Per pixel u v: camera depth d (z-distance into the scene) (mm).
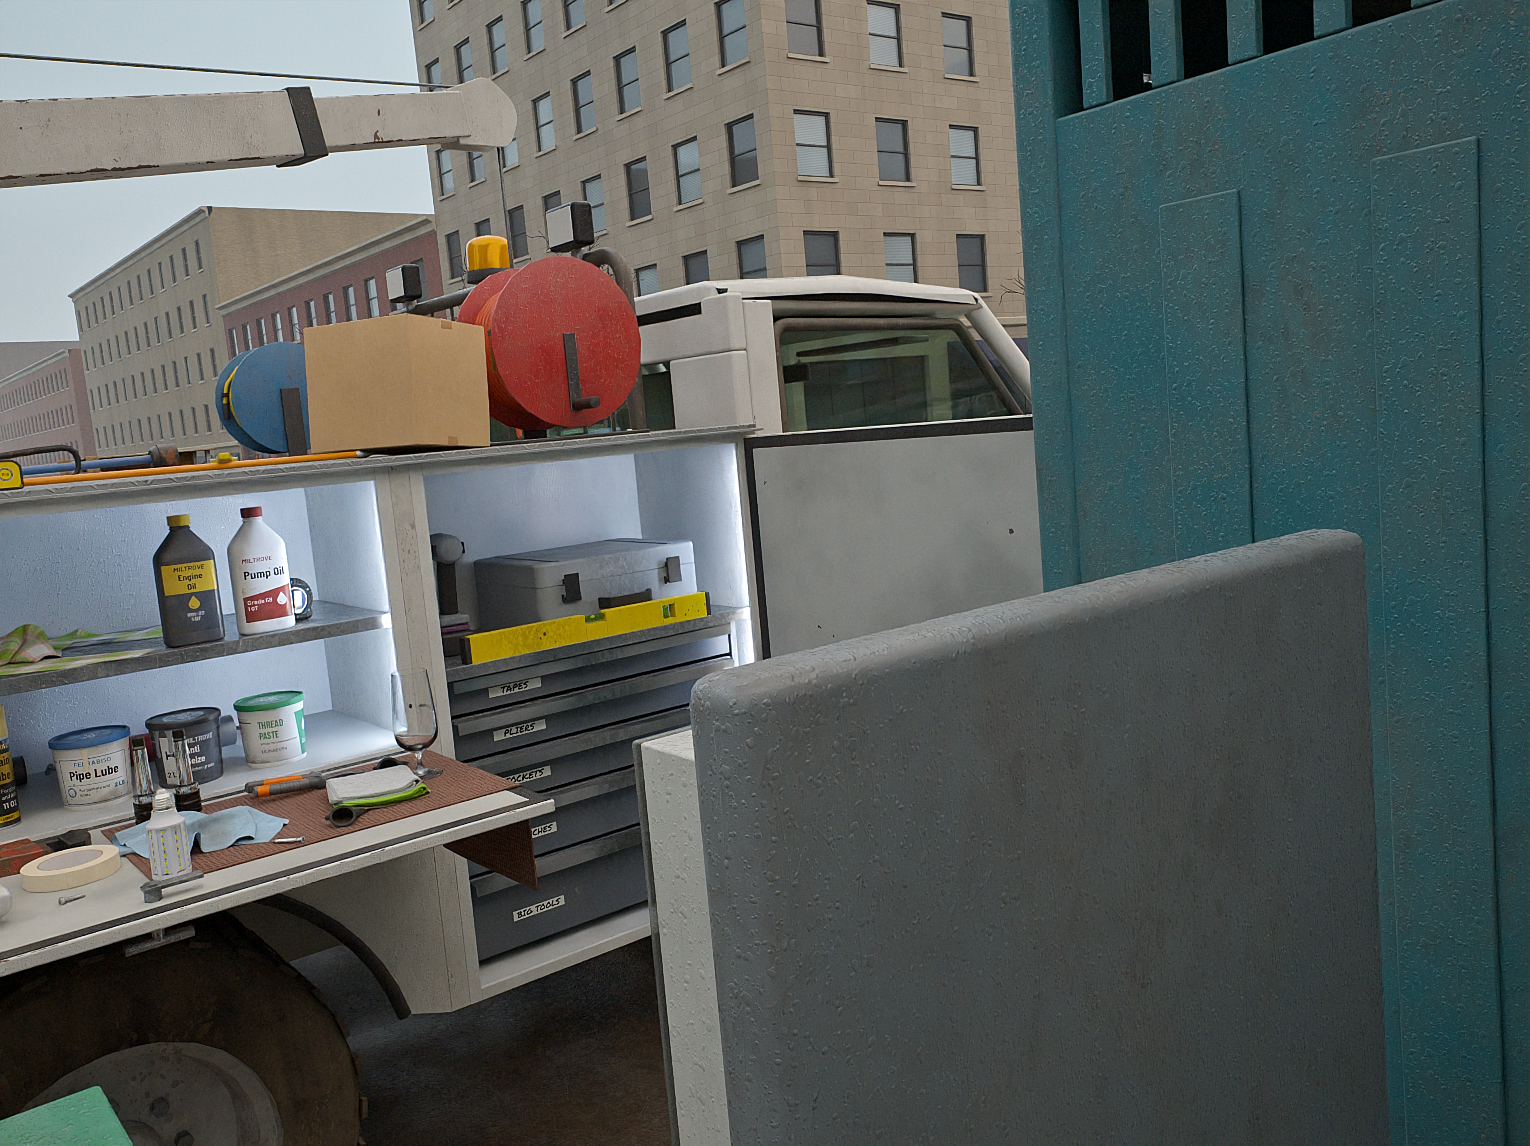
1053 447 1476
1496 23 1067
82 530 2500
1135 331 1377
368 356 2475
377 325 2459
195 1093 2330
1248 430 1289
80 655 2254
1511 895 1153
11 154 2364
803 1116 603
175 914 1652
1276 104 1221
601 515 3220
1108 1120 750
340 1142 2378
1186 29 1615
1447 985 1203
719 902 605
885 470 2604
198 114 2634
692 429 2789
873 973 628
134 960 2168
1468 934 1181
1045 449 1485
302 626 2373
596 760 2757
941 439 2502
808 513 2760
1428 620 1168
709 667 2897
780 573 2840
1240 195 1262
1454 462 1131
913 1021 646
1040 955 707
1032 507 2387
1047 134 1425
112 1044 2133
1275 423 1265
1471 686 1147
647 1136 2908
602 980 3740
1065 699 713
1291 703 861
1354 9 1839
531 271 2681
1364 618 918
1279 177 1228
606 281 2794
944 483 2512
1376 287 1164
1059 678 709
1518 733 1128
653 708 2844
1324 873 894
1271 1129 861
